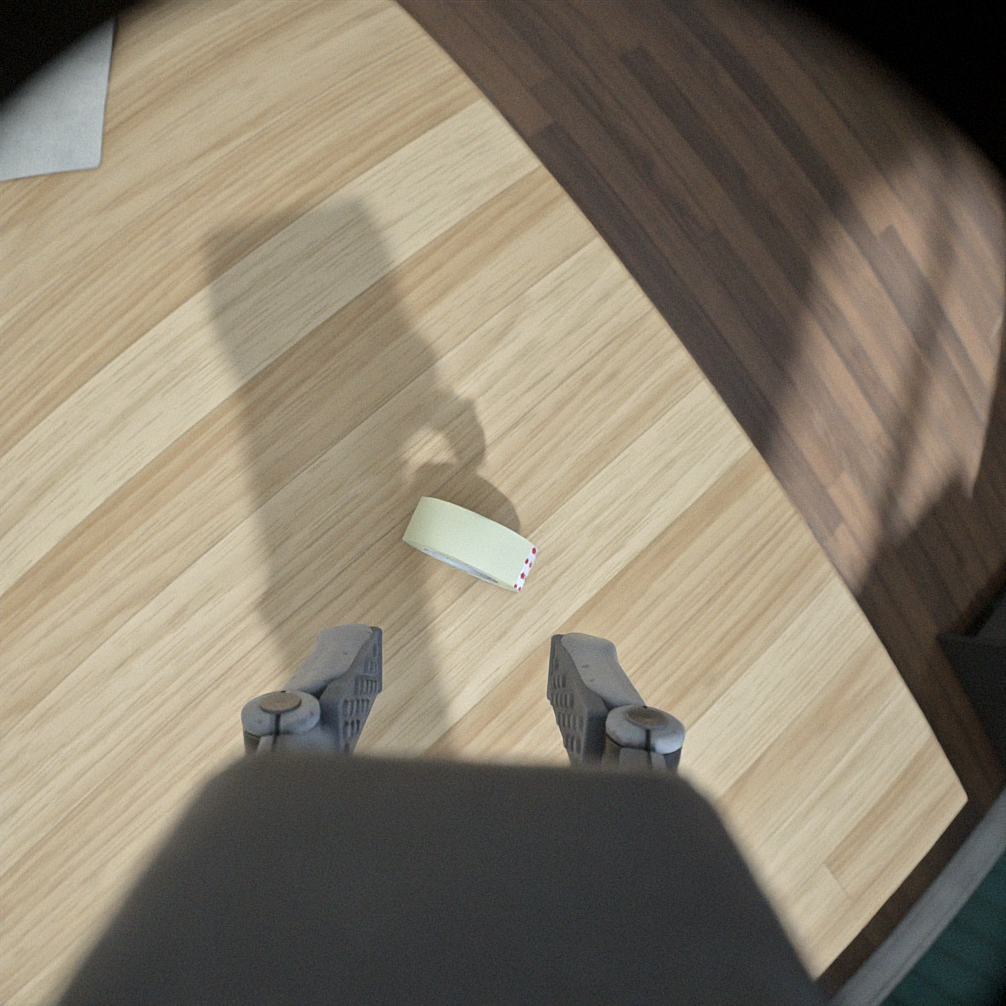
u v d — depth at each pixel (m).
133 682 0.249
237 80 0.242
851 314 1.310
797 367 1.284
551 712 0.289
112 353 0.240
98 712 0.247
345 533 0.265
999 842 1.415
